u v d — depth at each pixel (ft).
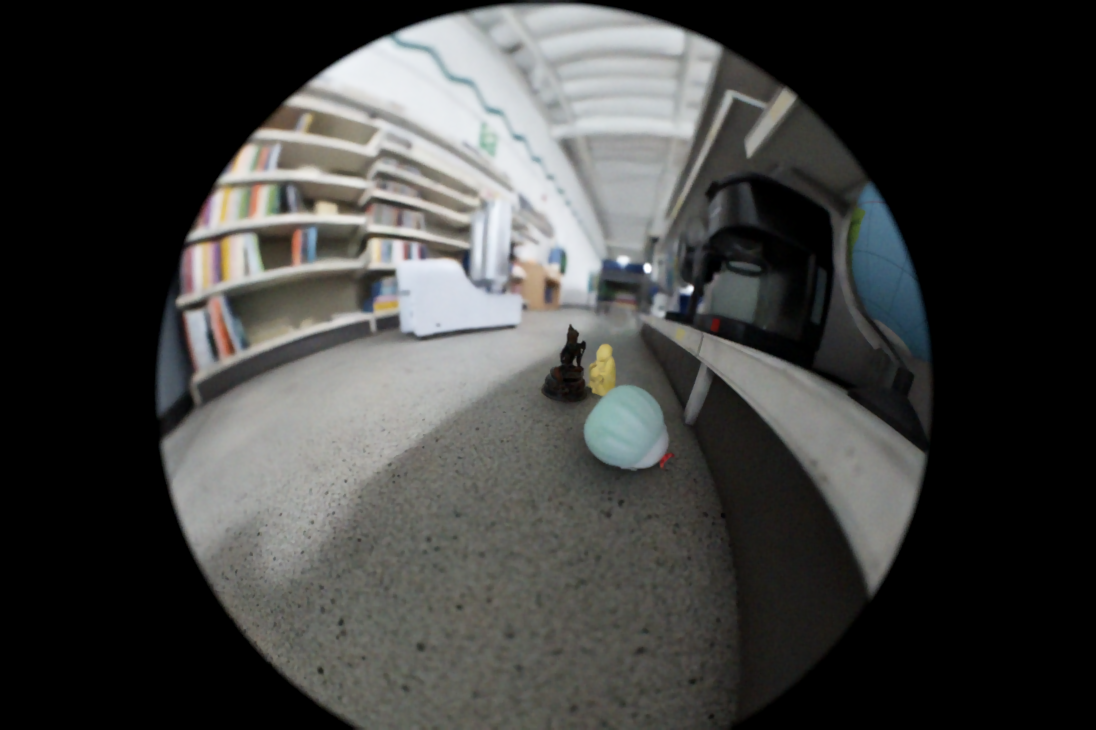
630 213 22.157
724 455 0.511
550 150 8.436
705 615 0.171
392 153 1.705
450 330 2.643
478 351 1.946
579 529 0.442
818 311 0.376
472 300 2.696
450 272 2.299
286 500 0.257
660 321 1.706
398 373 1.336
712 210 0.654
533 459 0.681
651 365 1.874
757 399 0.317
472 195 4.923
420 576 0.273
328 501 0.346
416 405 0.941
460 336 2.695
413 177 2.473
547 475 0.617
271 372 1.246
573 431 0.843
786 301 0.570
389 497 0.445
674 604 0.223
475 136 3.738
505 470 0.624
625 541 0.400
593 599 0.271
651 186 13.680
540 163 8.224
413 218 3.211
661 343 1.947
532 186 8.615
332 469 0.457
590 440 0.600
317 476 0.402
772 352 0.620
